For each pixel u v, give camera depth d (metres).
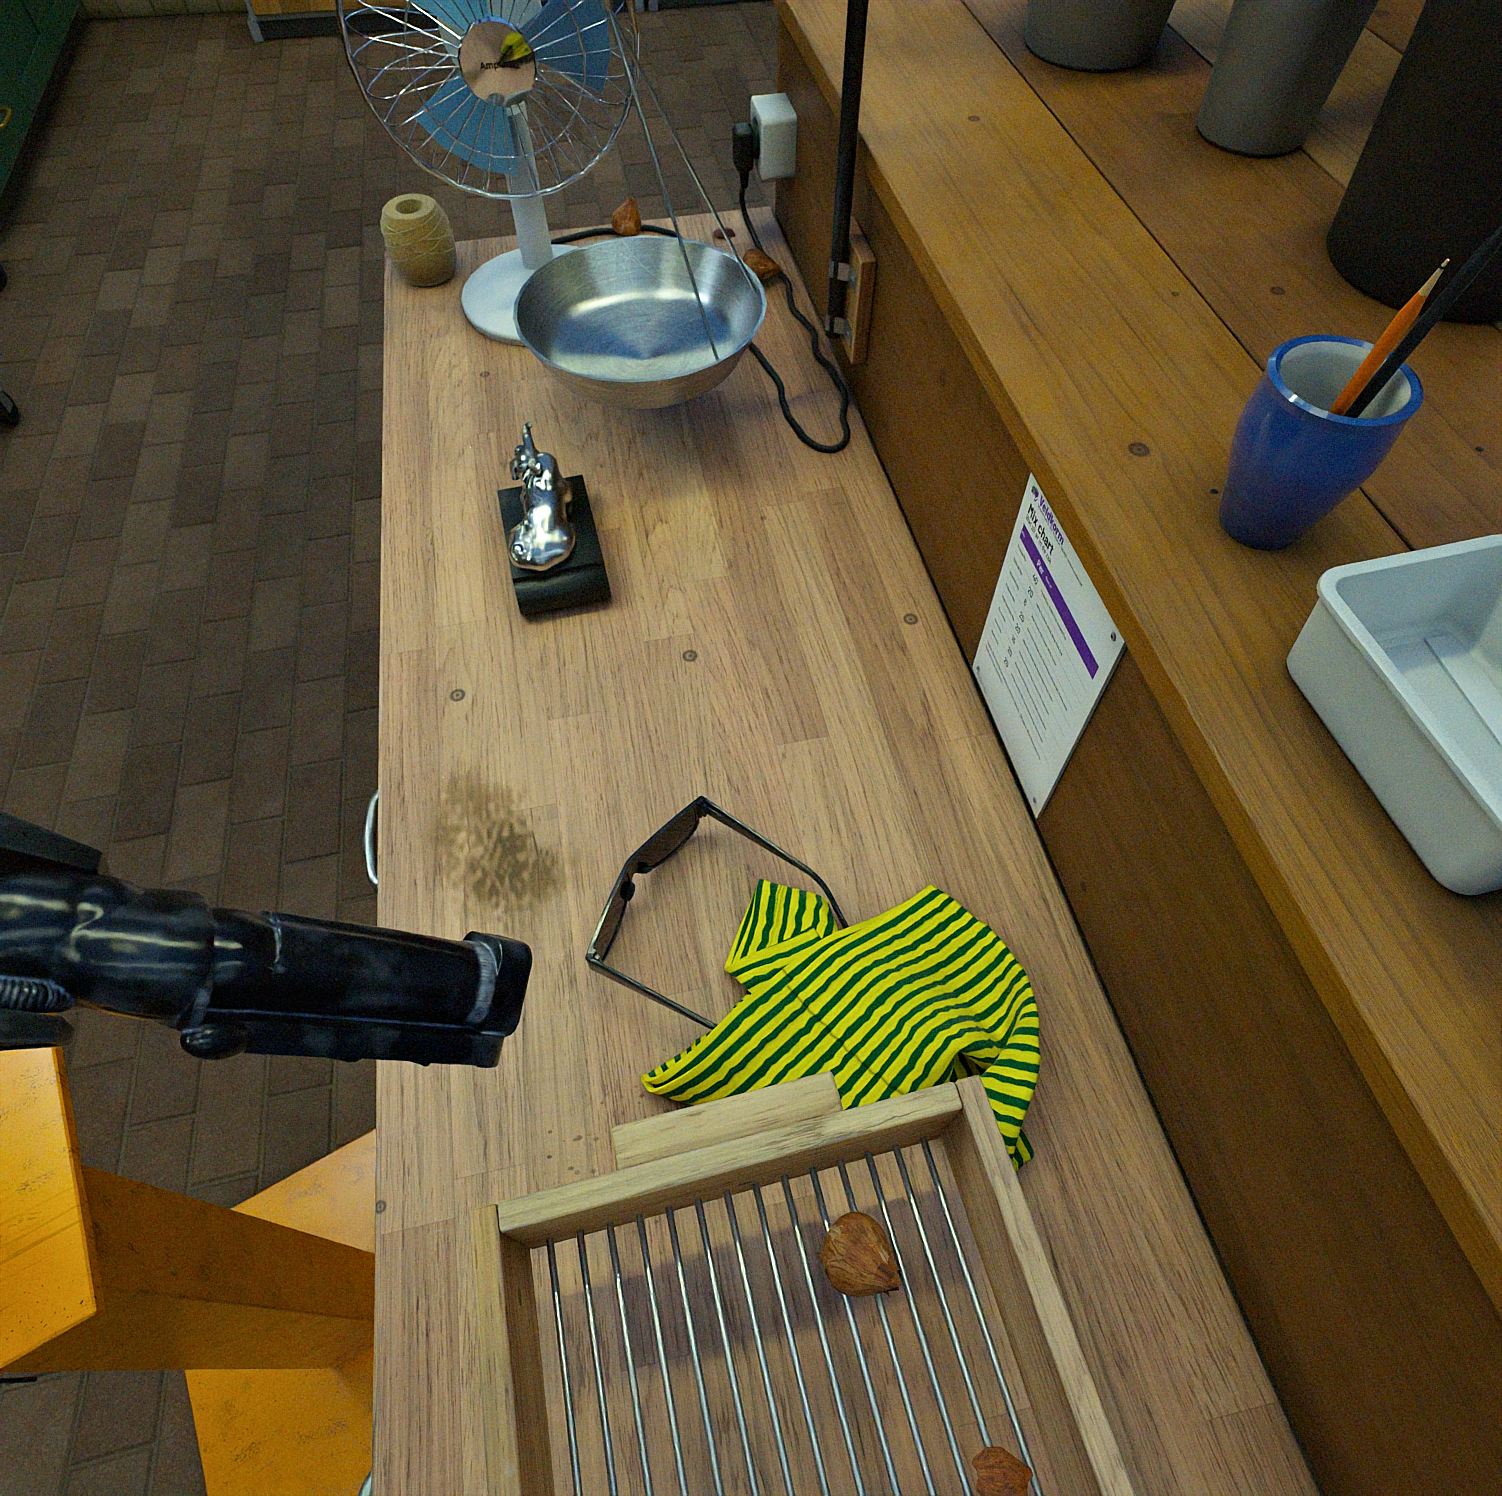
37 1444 1.246
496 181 3.052
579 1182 0.457
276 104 3.336
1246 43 0.734
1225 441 0.589
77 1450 1.242
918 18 0.939
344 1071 1.504
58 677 1.938
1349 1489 0.481
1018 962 0.631
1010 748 0.740
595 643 0.822
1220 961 0.507
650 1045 0.632
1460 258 0.622
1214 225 0.728
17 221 2.896
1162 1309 0.549
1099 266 0.697
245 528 2.177
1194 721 0.473
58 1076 0.657
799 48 0.946
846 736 0.769
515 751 0.761
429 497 0.924
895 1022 0.610
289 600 2.055
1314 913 0.415
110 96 3.350
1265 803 0.446
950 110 0.833
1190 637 0.501
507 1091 0.615
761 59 3.546
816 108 0.961
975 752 0.761
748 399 1.007
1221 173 0.771
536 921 0.681
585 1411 0.521
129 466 2.293
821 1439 0.515
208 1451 1.229
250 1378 1.271
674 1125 0.482
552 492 0.816
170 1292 0.792
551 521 0.805
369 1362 1.280
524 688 0.795
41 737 1.857
